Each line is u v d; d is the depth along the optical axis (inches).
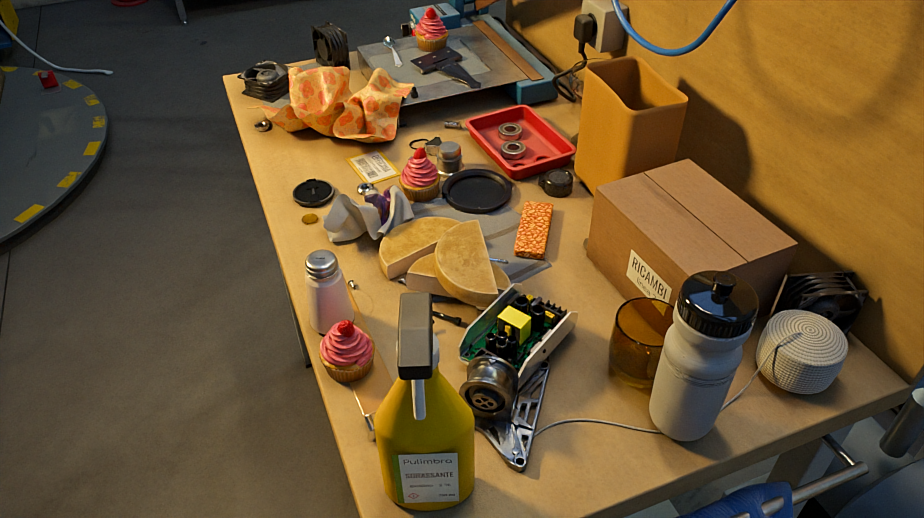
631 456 29.43
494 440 29.82
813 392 31.00
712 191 35.28
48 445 70.27
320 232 41.02
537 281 37.50
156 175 105.60
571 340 34.32
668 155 38.64
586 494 28.18
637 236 33.60
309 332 35.12
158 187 103.25
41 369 77.70
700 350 25.92
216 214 98.05
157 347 79.74
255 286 86.91
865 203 31.46
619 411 31.13
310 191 43.59
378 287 37.44
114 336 81.16
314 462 68.12
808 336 30.43
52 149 106.23
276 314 83.21
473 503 28.00
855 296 32.06
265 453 69.00
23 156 104.95
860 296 32.13
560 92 48.80
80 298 86.03
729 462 29.48
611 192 35.41
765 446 29.86
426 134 48.83
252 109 52.00
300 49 136.99
